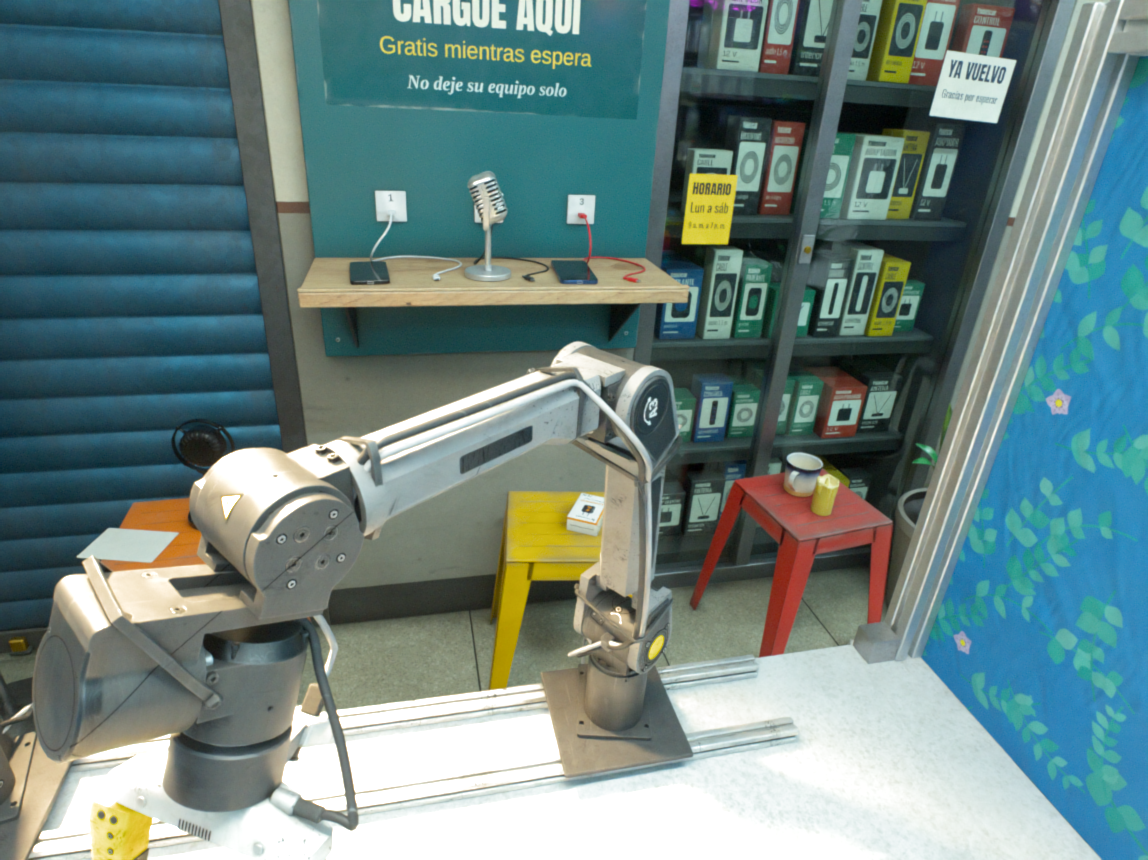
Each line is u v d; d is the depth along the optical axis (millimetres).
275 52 1267
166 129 1299
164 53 1242
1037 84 1629
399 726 748
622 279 1369
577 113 1393
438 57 1294
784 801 695
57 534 1606
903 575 857
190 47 1250
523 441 441
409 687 1693
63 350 1429
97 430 1521
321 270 1311
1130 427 610
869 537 1655
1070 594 676
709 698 811
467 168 1394
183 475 1606
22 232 1327
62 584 299
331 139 1316
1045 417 694
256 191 1362
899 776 727
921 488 2136
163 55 1244
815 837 662
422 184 1388
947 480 789
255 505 316
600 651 702
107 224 1347
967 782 724
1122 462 619
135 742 303
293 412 1579
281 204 1382
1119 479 622
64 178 1298
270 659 342
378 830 646
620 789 698
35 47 1196
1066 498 675
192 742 342
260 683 339
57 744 285
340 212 1377
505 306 1539
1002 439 748
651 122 1434
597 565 697
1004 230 1792
